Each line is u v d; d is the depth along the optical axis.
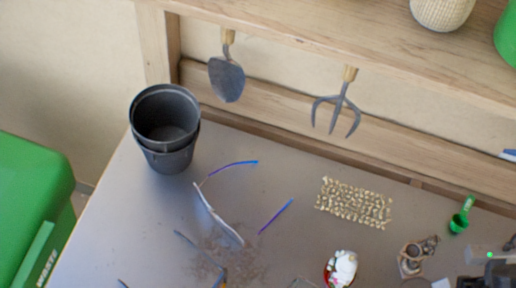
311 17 0.664
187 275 1.021
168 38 1.025
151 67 1.107
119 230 1.056
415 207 1.125
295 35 0.647
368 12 0.676
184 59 1.138
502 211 1.182
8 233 1.034
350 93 1.082
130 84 1.314
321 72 1.059
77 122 1.575
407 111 1.068
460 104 1.000
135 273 1.015
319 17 0.665
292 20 0.659
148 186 1.108
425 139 1.079
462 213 1.108
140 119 1.065
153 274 1.017
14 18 1.240
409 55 0.645
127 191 1.099
